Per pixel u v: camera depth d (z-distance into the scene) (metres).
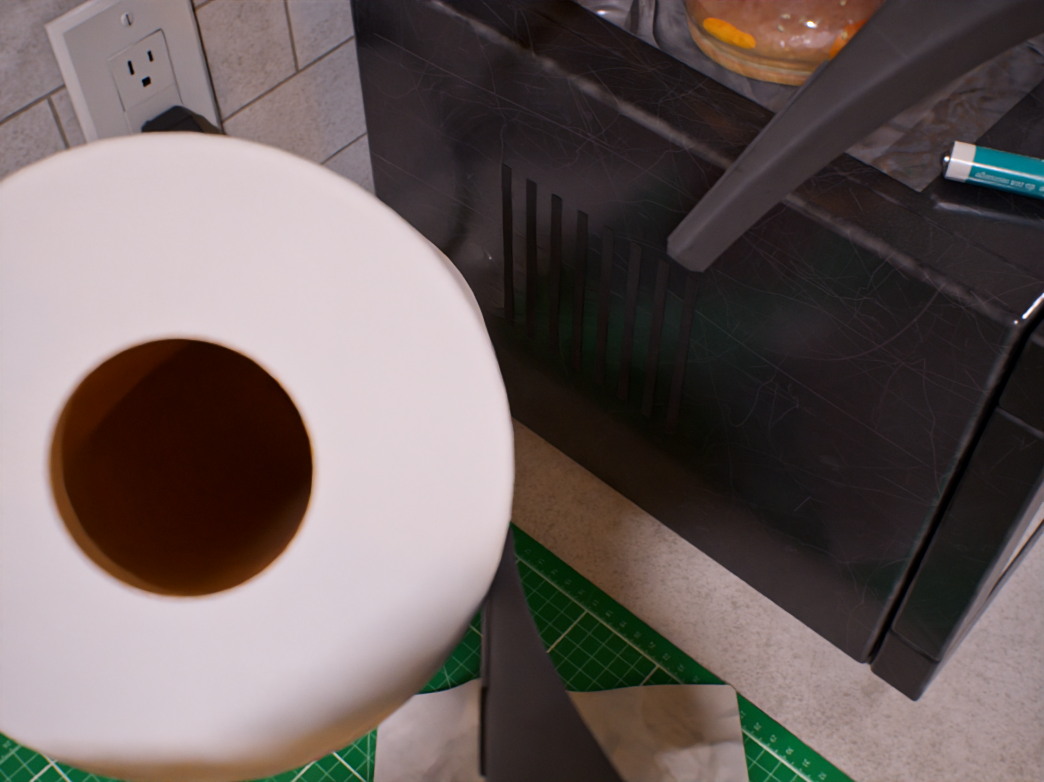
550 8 0.571
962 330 0.476
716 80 0.539
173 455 0.264
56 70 0.628
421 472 0.193
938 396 0.506
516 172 0.612
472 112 0.606
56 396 0.190
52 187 0.187
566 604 0.710
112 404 0.221
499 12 0.569
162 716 0.195
